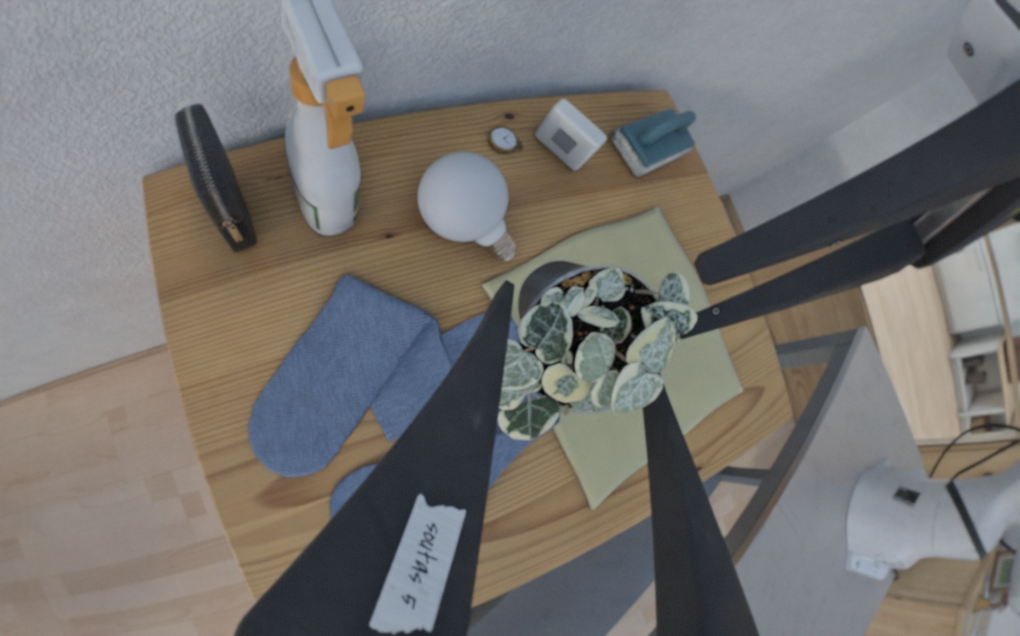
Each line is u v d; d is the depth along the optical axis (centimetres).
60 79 21.9
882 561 46.3
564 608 86.0
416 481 8.1
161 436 97.0
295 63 23.0
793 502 47.6
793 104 80.0
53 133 26.1
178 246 35.7
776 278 17.6
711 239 53.1
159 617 86.2
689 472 13.1
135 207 42.6
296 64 23.0
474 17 35.8
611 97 53.0
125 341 84.3
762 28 47.9
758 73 61.8
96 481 88.8
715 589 9.9
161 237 35.3
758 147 107.0
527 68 46.5
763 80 64.9
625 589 90.6
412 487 8.0
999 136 6.4
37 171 28.5
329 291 39.0
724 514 138.6
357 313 38.4
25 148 25.2
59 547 80.7
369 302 38.5
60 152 28.5
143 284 62.3
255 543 33.0
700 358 48.5
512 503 39.9
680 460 13.3
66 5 16.9
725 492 140.2
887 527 44.4
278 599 5.4
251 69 32.1
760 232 10.3
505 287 14.9
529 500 40.4
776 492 48.5
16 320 50.3
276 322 37.2
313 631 5.3
